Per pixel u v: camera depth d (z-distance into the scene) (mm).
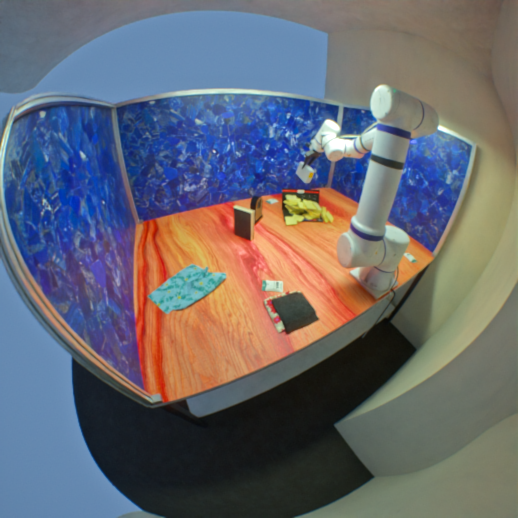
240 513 473
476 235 898
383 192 644
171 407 608
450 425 295
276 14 965
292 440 1027
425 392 458
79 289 380
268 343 742
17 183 149
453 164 903
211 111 1202
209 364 662
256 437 1047
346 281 1012
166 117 1093
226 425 1106
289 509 517
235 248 1201
